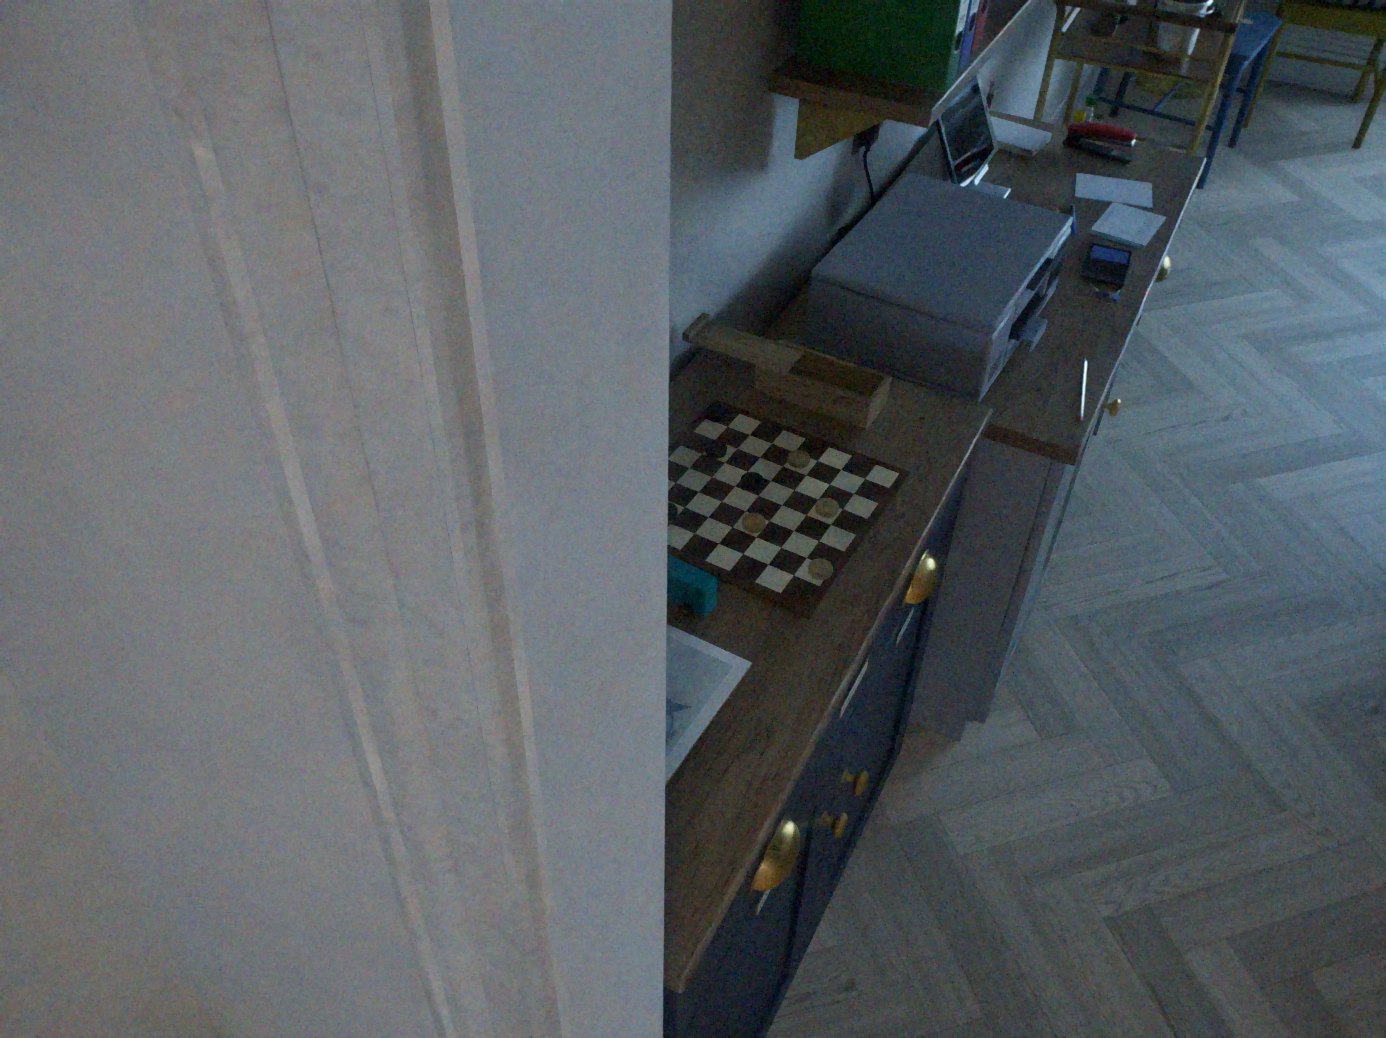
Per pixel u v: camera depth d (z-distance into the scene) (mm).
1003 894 2002
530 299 378
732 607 1316
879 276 1776
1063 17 2894
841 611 1315
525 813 538
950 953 1922
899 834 2084
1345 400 3075
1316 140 4241
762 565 1356
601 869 653
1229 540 2668
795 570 1351
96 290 451
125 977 1022
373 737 523
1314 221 3791
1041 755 2217
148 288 433
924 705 2216
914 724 2264
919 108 1509
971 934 1947
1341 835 2103
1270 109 4434
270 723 631
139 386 479
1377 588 2565
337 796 649
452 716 501
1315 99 4512
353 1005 891
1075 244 2153
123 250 426
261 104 318
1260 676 2373
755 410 1584
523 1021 699
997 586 1947
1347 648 2434
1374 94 4072
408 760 524
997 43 1709
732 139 1602
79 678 732
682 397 1602
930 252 1832
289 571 516
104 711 748
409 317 358
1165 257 2281
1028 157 2414
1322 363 3198
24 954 902
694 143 1498
